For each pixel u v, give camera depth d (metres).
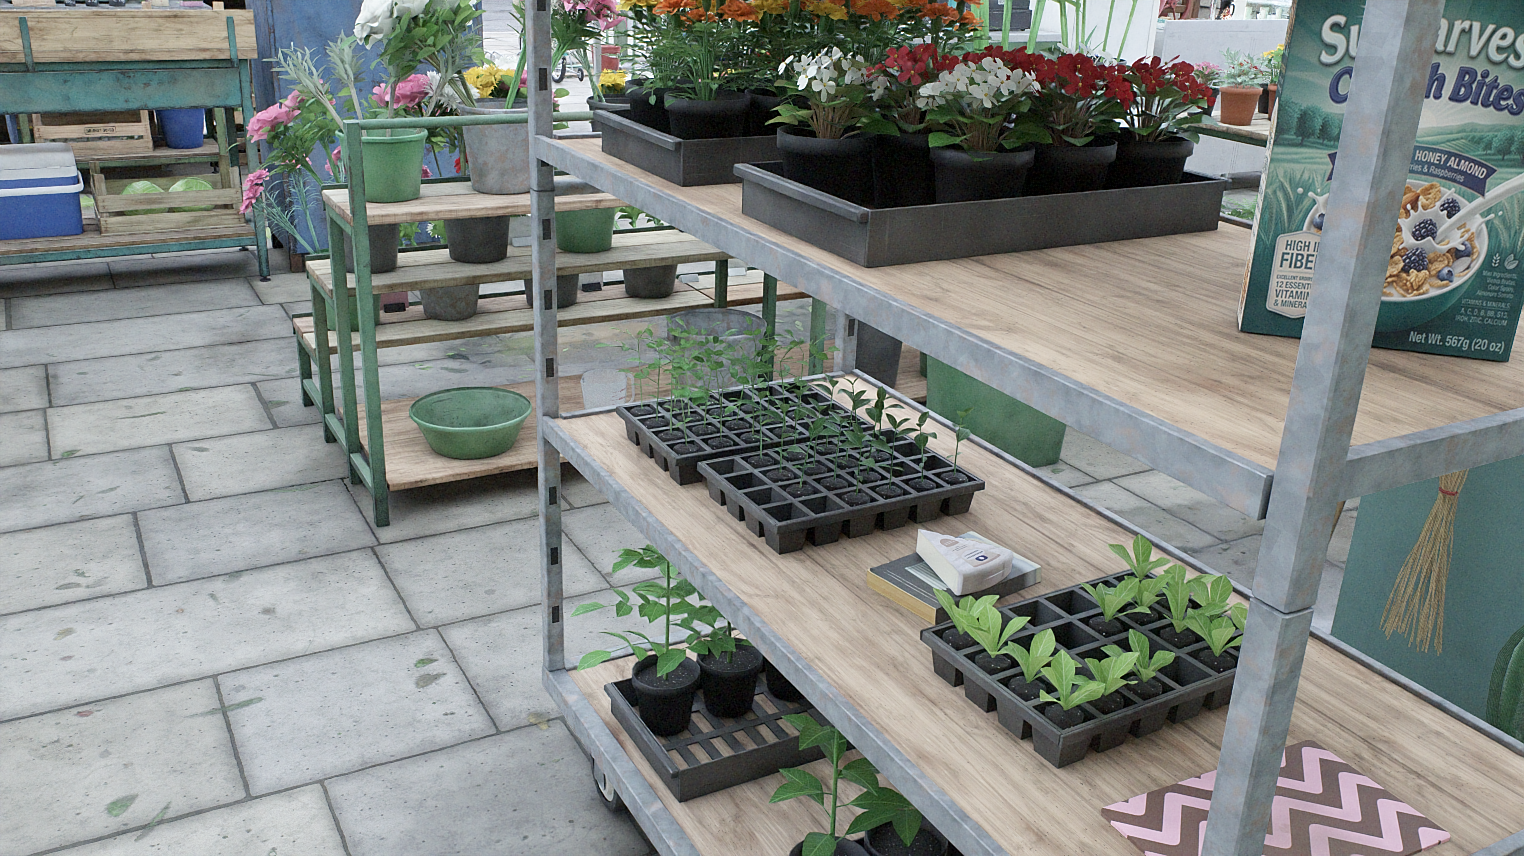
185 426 3.608
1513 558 1.688
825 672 1.348
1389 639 1.869
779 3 1.588
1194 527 3.238
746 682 2.018
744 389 1.997
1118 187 1.418
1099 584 1.388
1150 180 1.402
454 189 3.105
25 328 4.348
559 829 2.096
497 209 2.957
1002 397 3.385
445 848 2.045
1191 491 3.444
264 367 4.078
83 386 3.866
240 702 2.392
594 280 4.085
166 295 4.758
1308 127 1.007
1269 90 4.256
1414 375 0.987
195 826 2.071
